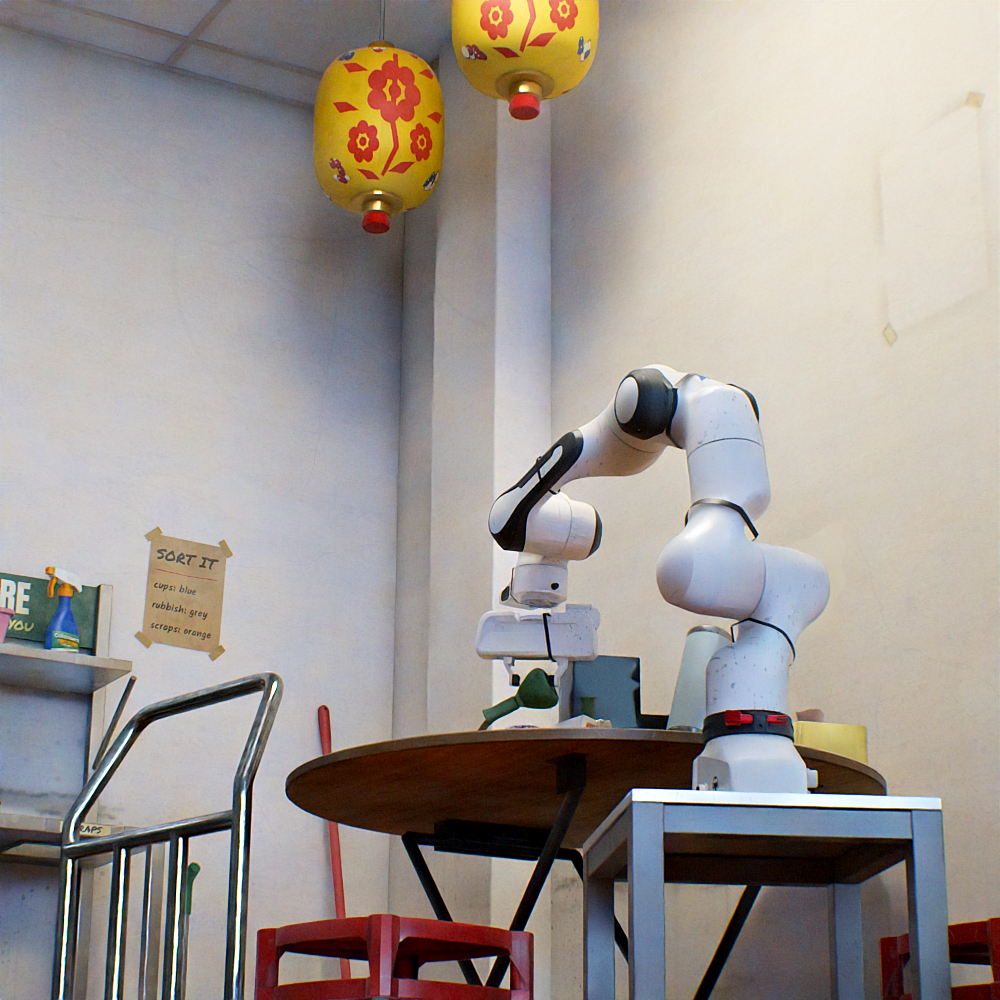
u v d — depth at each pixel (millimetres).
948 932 2844
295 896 5118
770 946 3891
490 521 3429
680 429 3066
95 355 5254
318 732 5267
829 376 4024
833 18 4204
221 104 5631
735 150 4436
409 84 4965
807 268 4143
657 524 4461
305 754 5234
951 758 3552
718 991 4006
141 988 4393
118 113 5472
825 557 3942
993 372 3620
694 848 2942
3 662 4699
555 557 3484
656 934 2558
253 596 5283
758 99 4391
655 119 4741
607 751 3181
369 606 5433
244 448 5384
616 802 3581
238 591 5267
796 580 2901
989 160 3719
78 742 4961
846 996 2938
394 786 3482
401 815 3742
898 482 3794
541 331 4985
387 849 5271
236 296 5493
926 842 2615
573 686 3541
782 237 4235
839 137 4121
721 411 3001
